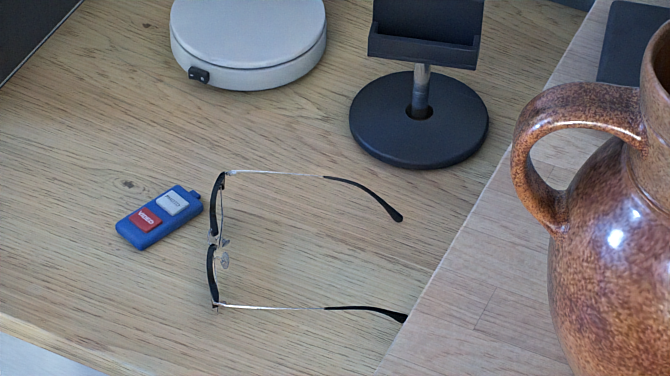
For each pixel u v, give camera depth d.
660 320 0.859
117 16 1.532
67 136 1.415
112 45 1.502
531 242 1.129
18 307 1.277
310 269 1.311
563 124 0.855
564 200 0.917
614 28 1.266
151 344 1.253
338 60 1.493
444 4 1.348
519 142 0.871
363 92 1.444
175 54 1.477
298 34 1.460
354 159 1.402
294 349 1.253
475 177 1.389
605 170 0.894
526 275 1.107
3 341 1.359
